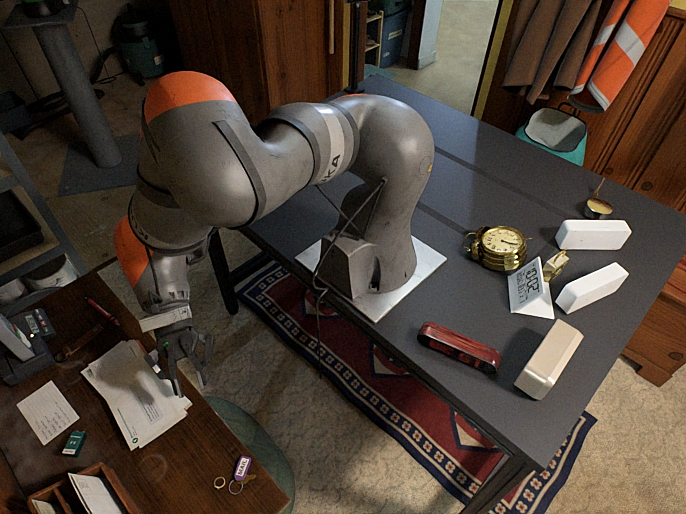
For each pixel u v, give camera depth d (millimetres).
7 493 787
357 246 1014
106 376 971
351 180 1422
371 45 3278
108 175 2665
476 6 4602
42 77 3167
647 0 1331
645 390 1802
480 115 2164
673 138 1625
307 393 1780
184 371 1837
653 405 1760
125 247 862
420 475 1580
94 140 2563
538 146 1719
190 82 565
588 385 964
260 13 2182
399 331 1050
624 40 1393
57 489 749
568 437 1664
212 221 585
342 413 1727
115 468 861
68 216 2443
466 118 1675
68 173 2674
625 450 1644
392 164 843
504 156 1518
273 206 625
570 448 1636
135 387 954
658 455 1632
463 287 1139
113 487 789
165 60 3413
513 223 1298
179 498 828
